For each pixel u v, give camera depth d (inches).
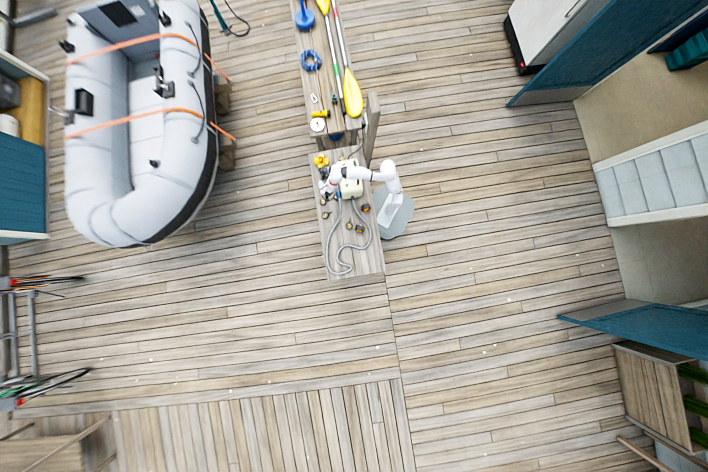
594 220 71.77
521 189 73.83
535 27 65.75
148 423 73.57
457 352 70.74
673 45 72.50
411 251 74.01
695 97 73.27
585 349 68.84
